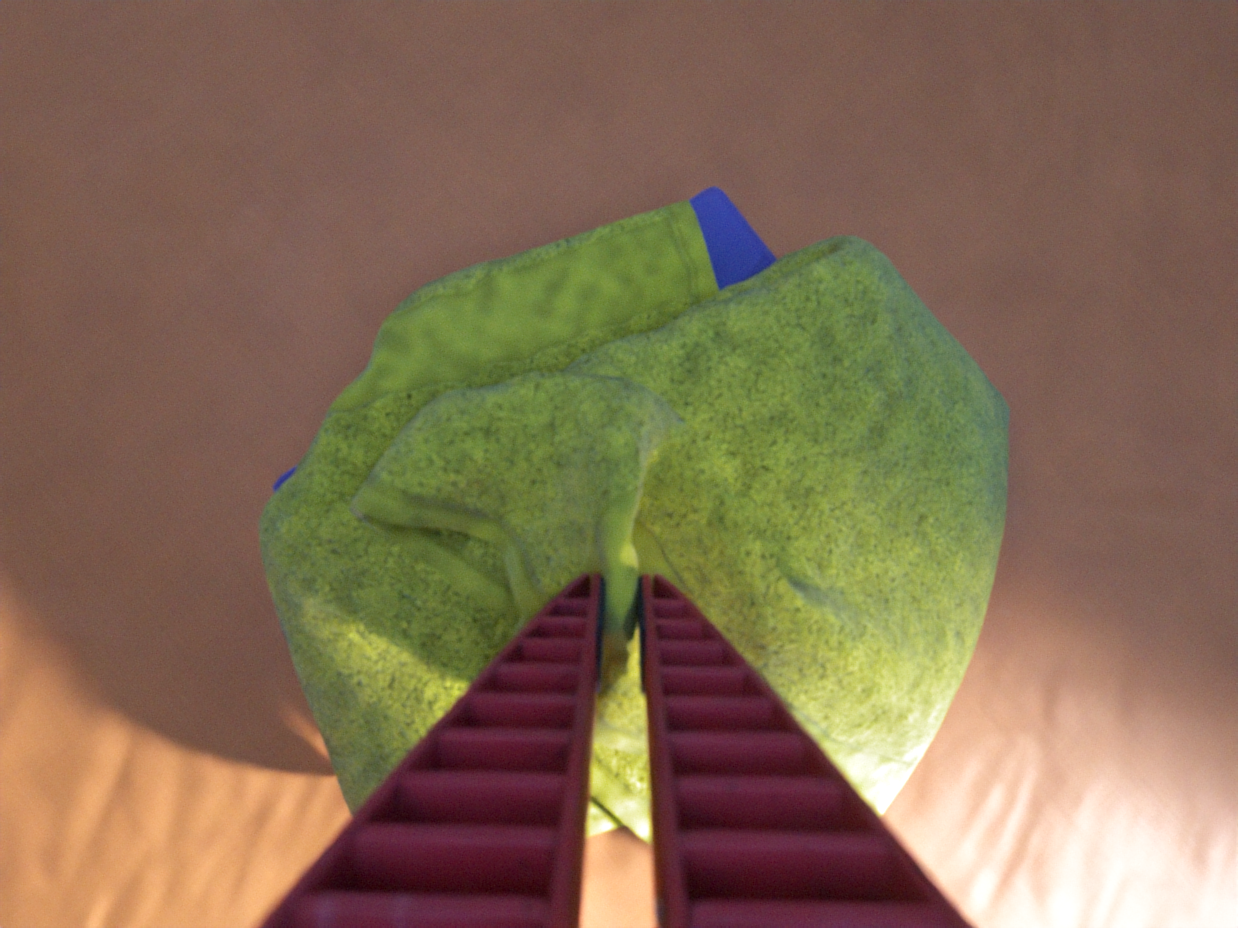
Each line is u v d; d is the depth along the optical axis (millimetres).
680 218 235
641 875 256
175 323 277
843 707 200
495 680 124
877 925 71
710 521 189
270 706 258
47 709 254
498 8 304
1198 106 315
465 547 204
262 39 296
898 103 307
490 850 82
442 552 202
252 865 250
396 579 205
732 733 104
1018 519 283
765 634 191
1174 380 295
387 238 286
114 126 287
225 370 275
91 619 259
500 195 291
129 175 284
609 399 179
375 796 89
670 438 190
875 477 221
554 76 300
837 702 198
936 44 312
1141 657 277
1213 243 305
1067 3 319
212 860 249
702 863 82
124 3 295
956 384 237
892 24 313
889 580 219
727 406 210
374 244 285
